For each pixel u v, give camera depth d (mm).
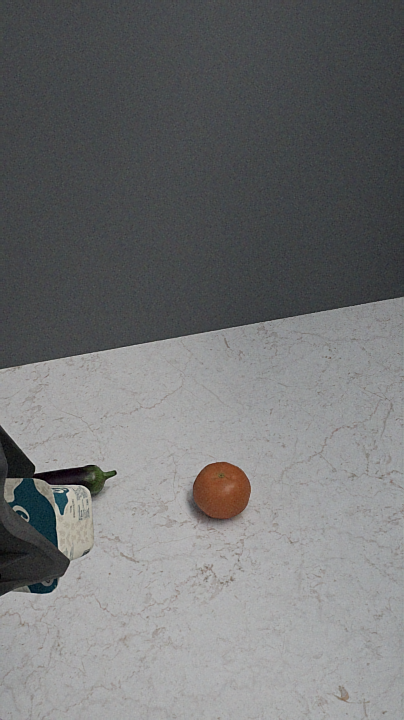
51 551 335
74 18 678
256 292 967
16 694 612
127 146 779
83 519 397
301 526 738
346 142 845
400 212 936
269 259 934
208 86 756
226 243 900
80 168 783
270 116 798
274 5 717
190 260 903
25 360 945
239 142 810
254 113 791
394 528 733
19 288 867
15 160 758
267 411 869
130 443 835
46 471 806
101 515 756
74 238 840
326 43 757
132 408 880
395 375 912
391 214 935
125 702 604
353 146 851
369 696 602
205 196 846
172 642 645
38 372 937
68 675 624
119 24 692
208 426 853
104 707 601
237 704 600
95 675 623
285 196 875
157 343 976
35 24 673
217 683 615
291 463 804
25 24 670
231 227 885
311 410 868
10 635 654
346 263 972
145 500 770
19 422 867
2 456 264
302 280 973
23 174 770
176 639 647
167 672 623
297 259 946
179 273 913
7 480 376
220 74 751
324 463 803
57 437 846
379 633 645
